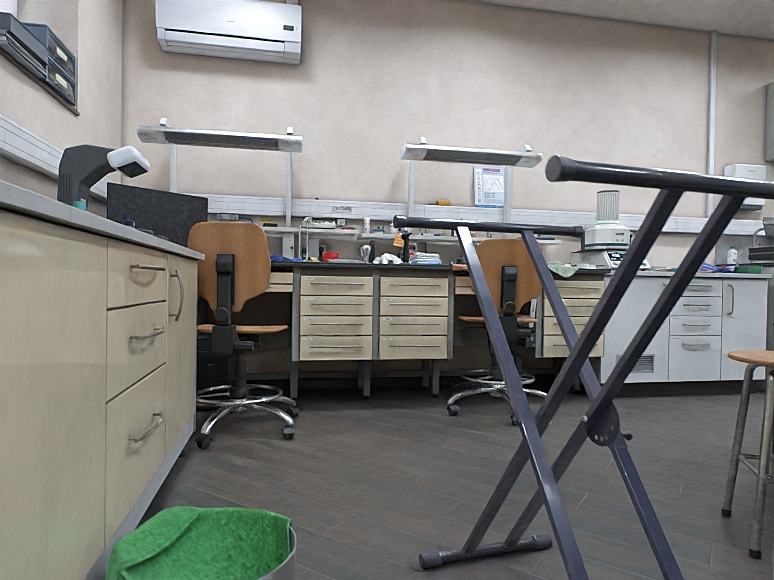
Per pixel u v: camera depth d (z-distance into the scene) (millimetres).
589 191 3789
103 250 1007
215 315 2147
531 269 2634
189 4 3038
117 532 1138
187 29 3047
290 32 3153
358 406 2947
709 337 3372
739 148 4037
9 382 665
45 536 774
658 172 699
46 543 777
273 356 3363
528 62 3680
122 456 1146
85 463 929
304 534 1437
